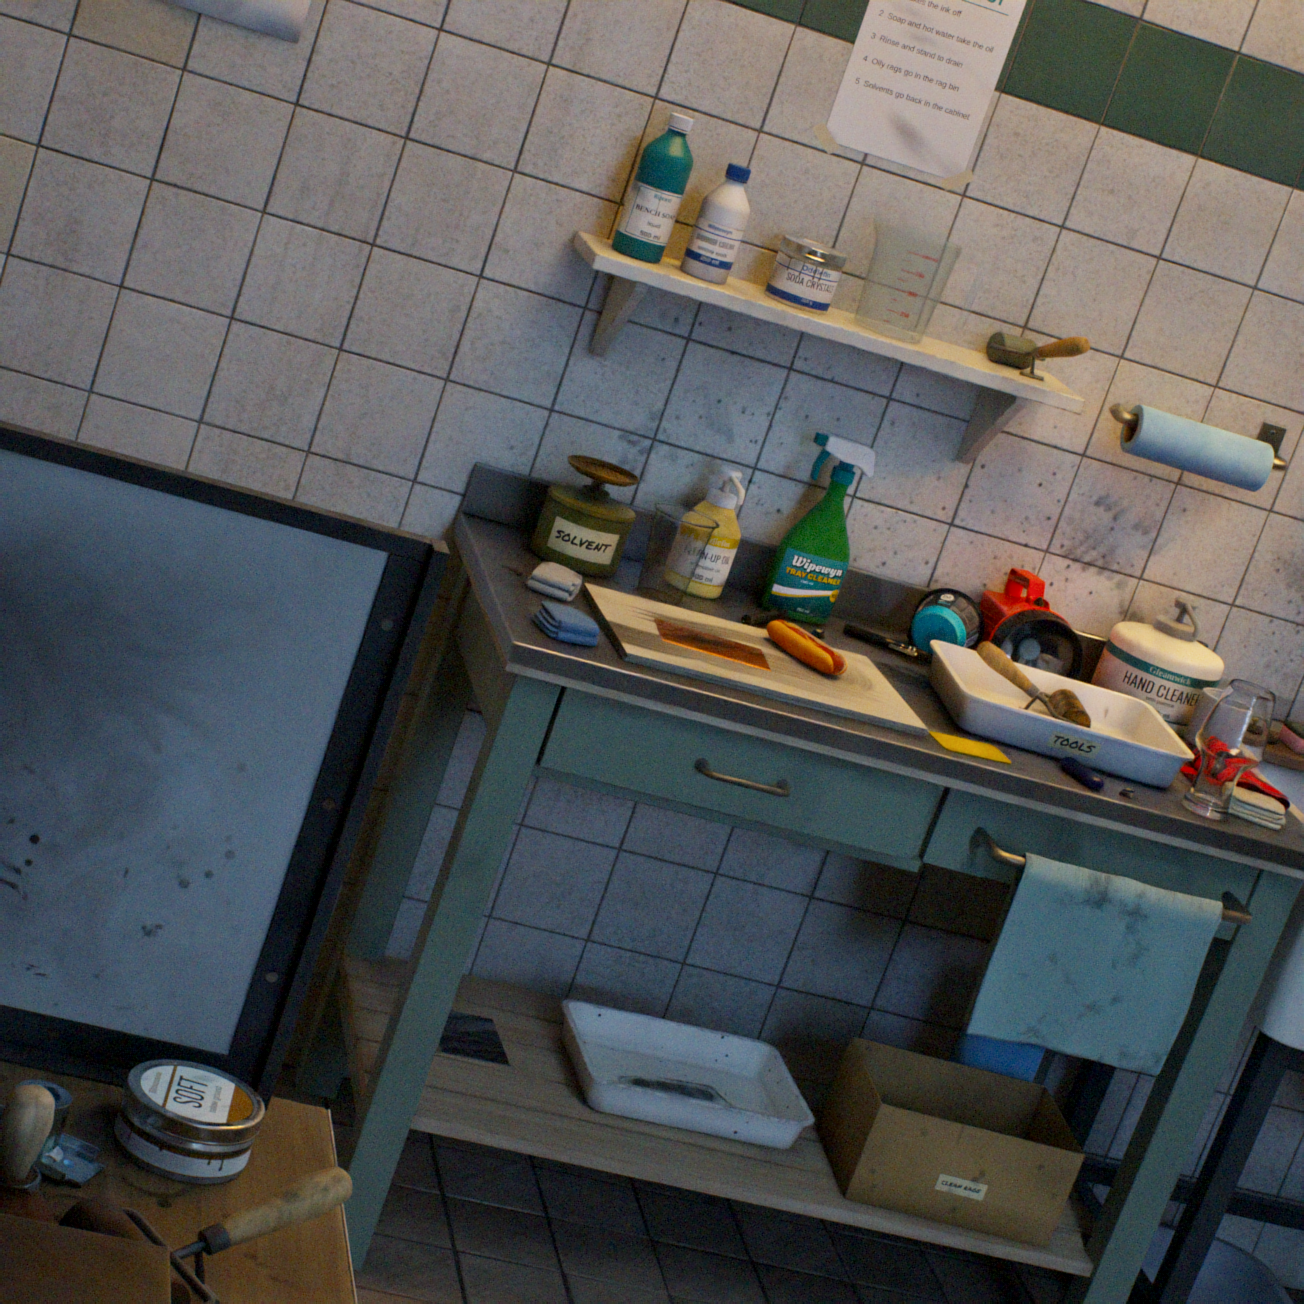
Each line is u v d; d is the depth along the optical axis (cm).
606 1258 412.2
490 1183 422.8
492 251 404.6
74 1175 194.7
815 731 368.4
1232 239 421.8
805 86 404.6
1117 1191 404.9
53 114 389.1
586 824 434.0
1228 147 417.4
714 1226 433.2
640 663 366.8
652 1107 401.5
